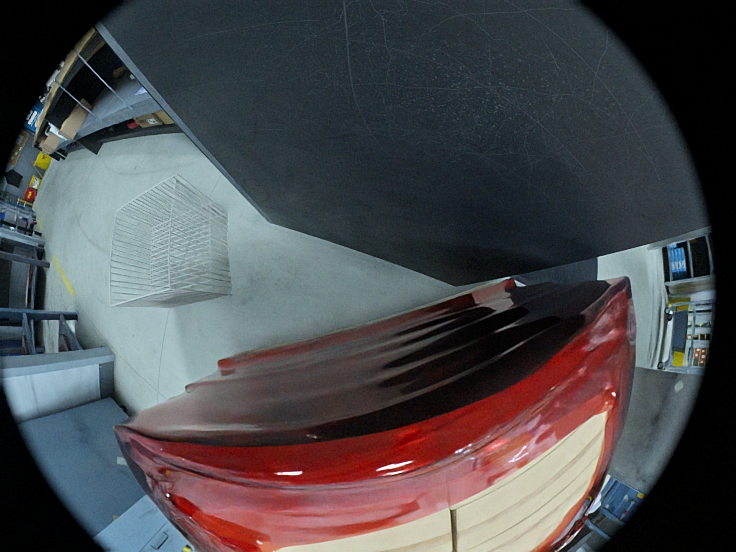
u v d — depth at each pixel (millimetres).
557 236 192
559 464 131
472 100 103
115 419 452
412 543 126
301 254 666
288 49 97
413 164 206
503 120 106
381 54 92
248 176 357
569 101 56
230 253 666
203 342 635
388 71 106
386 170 235
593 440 131
